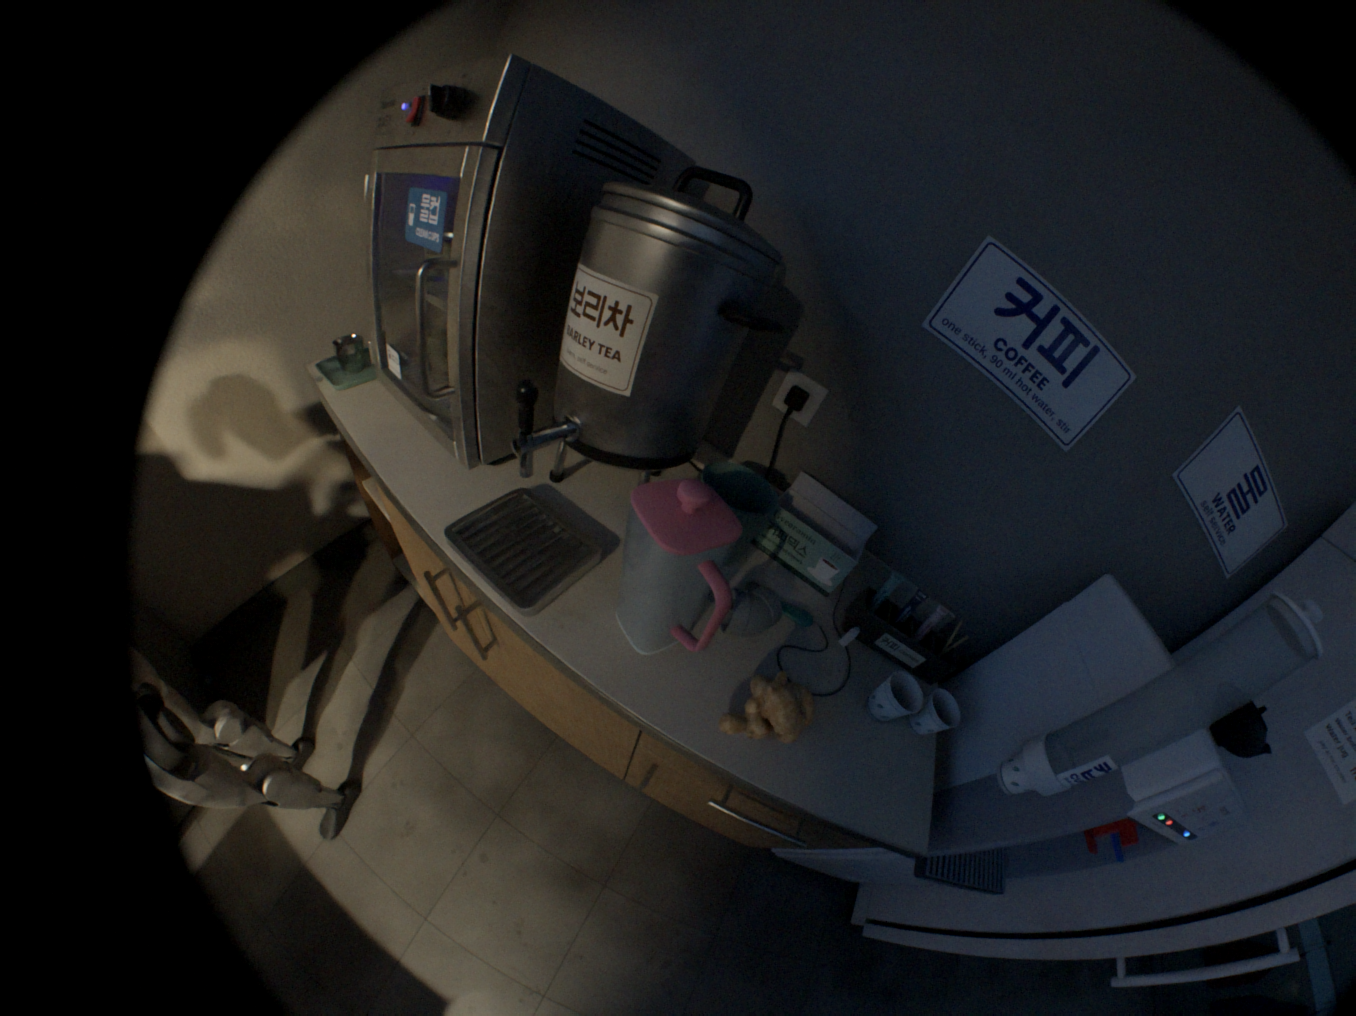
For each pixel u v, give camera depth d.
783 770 0.407
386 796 0.462
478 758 0.712
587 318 0.265
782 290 0.491
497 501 0.387
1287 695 0.276
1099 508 0.537
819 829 0.501
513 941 0.447
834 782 0.429
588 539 0.443
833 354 0.542
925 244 0.386
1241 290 0.203
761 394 0.622
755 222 0.420
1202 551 0.481
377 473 0.293
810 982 0.717
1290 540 0.356
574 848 0.721
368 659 0.613
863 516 0.651
